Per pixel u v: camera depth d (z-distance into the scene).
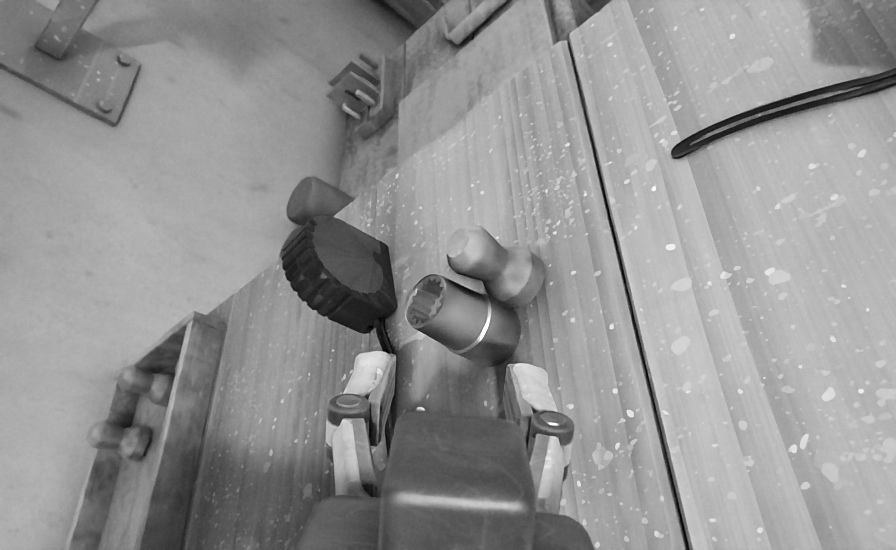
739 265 0.230
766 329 0.214
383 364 0.209
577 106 0.332
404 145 0.888
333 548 0.112
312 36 1.185
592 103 0.323
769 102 0.249
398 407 0.335
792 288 0.213
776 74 0.252
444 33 0.944
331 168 1.054
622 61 0.320
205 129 0.896
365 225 0.440
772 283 0.219
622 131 0.300
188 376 0.500
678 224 0.256
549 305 0.288
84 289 0.675
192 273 0.777
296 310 0.462
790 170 0.231
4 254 0.634
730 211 0.242
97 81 0.794
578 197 0.303
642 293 0.255
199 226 0.816
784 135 0.238
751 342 0.216
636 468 0.226
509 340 0.289
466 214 0.361
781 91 0.247
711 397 0.218
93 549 0.528
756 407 0.206
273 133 0.992
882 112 0.216
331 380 0.391
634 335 0.252
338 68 1.199
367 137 1.019
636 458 0.228
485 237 0.276
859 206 0.209
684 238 0.251
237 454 0.438
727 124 0.254
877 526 0.171
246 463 0.424
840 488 0.181
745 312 0.221
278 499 0.380
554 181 0.319
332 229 0.374
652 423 0.231
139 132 0.814
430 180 0.404
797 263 0.215
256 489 0.402
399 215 0.413
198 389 0.501
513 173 0.346
